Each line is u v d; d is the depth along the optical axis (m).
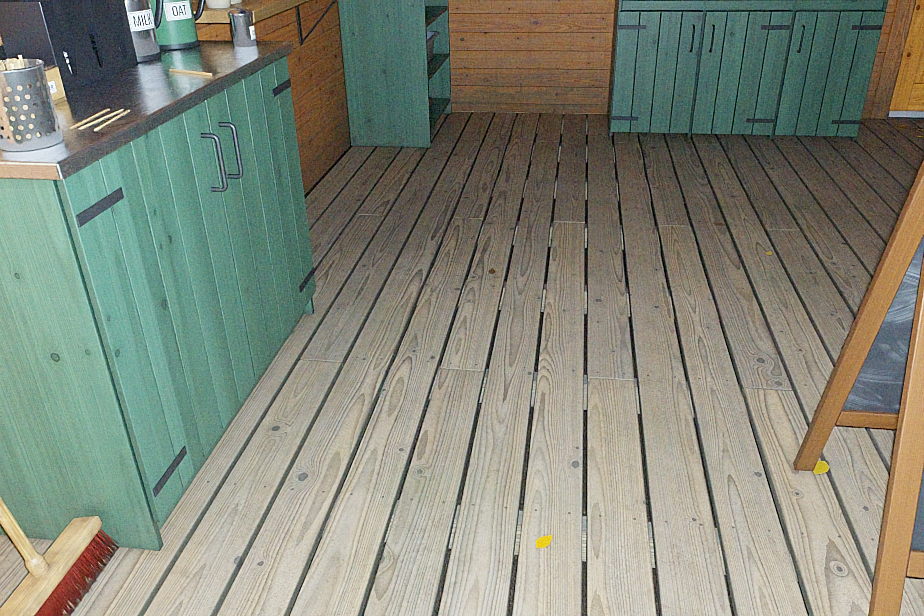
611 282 2.797
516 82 4.864
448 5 4.646
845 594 1.553
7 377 1.509
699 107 4.268
